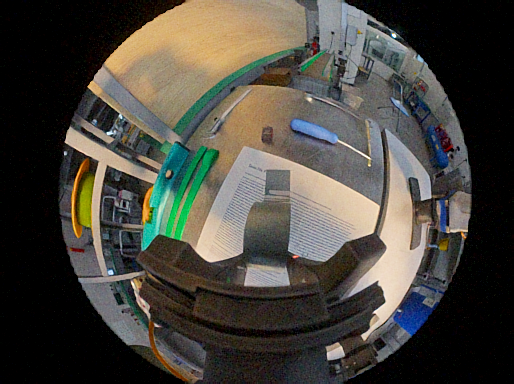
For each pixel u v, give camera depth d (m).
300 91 0.242
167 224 0.214
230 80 0.295
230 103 0.272
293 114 0.222
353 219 0.156
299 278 0.069
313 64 0.306
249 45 0.195
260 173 0.201
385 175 0.171
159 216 0.216
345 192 0.169
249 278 0.164
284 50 0.352
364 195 0.160
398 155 0.148
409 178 0.125
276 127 0.219
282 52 0.358
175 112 0.208
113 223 0.213
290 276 0.095
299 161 0.195
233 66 0.249
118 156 0.102
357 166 0.173
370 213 0.150
